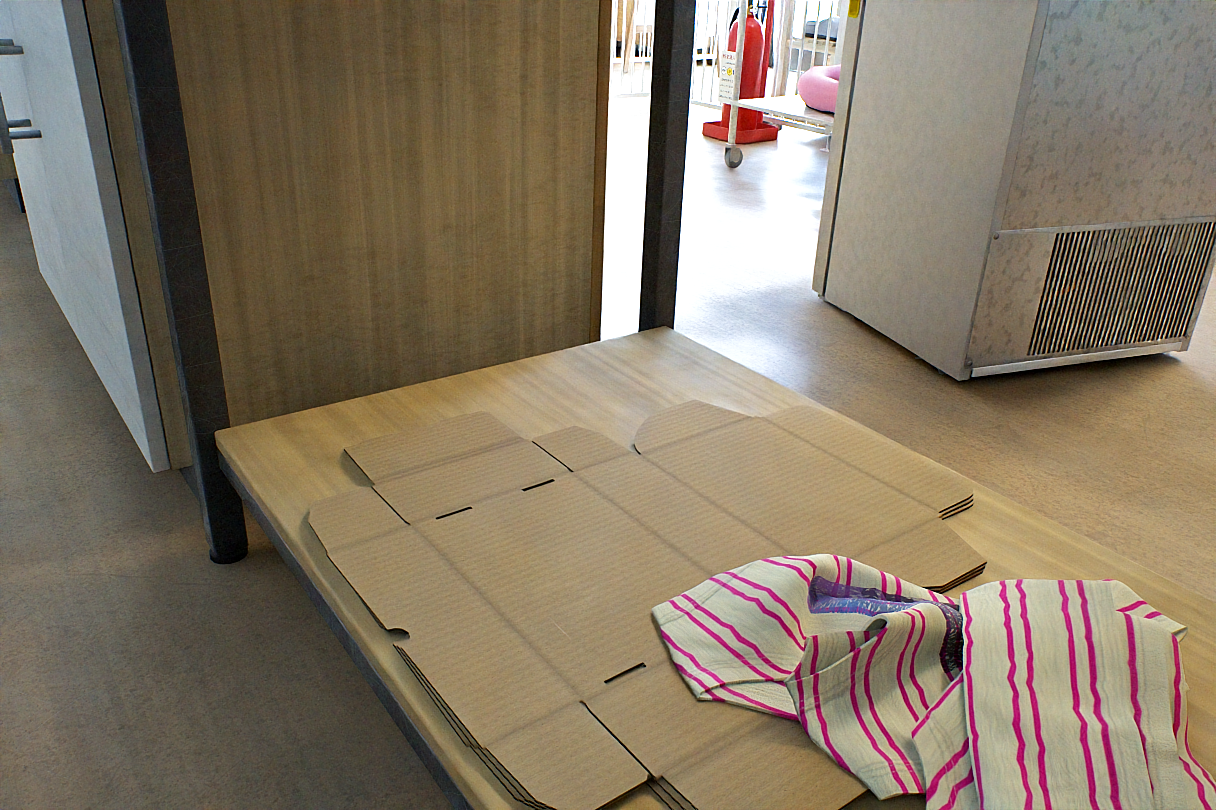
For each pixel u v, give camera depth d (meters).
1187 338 1.644
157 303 0.976
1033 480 1.265
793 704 0.633
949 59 1.444
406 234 1.109
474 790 0.576
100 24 0.858
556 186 1.204
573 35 1.139
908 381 1.541
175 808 0.748
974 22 1.386
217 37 0.917
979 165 1.410
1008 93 1.340
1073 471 1.291
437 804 0.760
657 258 1.234
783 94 3.526
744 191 2.682
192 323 0.918
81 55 0.860
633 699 0.635
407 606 0.714
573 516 0.833
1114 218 1.478
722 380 1.126
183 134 0.852
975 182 1.422
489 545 0.789
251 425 0.982
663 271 1.246
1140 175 1.459
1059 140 1.379
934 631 0.651
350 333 1.114
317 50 0.975
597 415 1.031
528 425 1.004
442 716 0.628
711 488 0.885
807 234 2.305
